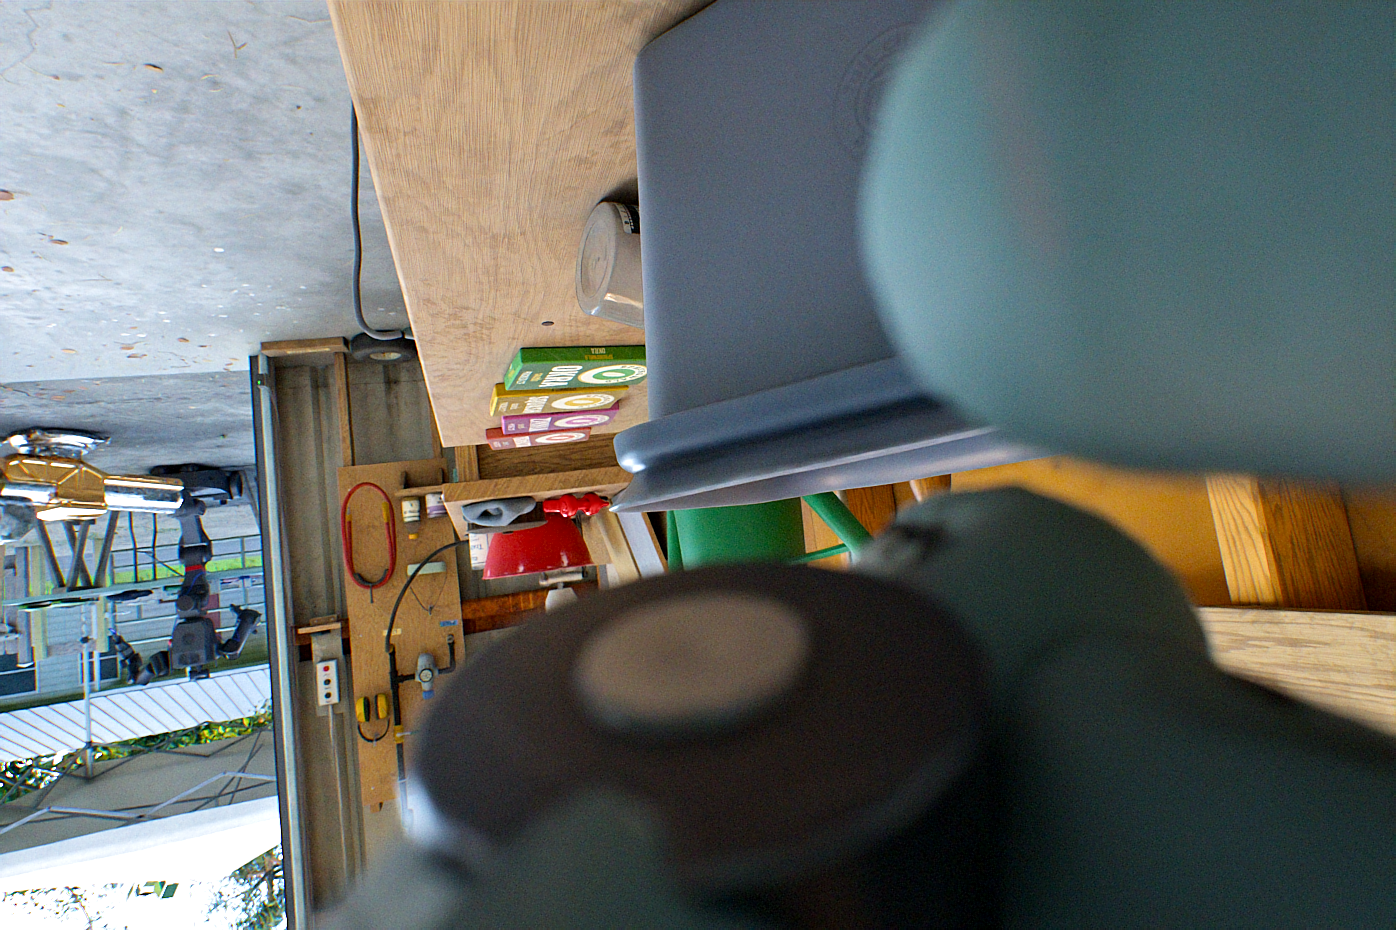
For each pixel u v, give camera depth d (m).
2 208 1.815
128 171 1.737
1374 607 0.545
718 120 0.210
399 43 0.219
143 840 4.750
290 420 3.321
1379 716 0.450
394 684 3.033
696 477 0.189
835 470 0.296
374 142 0.266
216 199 1.908
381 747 3.052
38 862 4.578
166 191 1.841
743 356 0.196
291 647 3.022
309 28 1.378
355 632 3.086
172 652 5.122
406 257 0.363
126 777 7.078
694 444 0.191
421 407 3.501
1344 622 0.463
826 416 0.171
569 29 0.223
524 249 0.373
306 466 3.312
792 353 0.188
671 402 0.208
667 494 0.189
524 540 1.834
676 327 0.210
